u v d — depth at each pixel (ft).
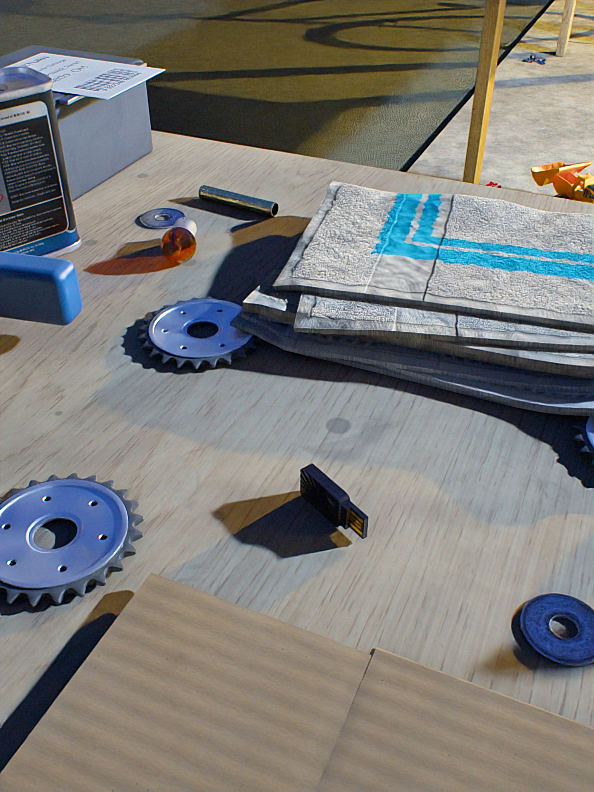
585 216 1.682
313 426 1.287
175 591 0.997
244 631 0.951
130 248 1.770
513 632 0.978
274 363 1.424
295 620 0.992
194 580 1.042
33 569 1.038
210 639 0.942
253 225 1.859
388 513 1.135
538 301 1.429
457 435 1.269
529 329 1.378
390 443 1.254
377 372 1.397
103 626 0.986
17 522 1.103
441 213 1.701
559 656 0.945
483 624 0.987
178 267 1.702
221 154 2.206
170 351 1.421
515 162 9.032
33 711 0.897
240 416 1.307
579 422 1.294
